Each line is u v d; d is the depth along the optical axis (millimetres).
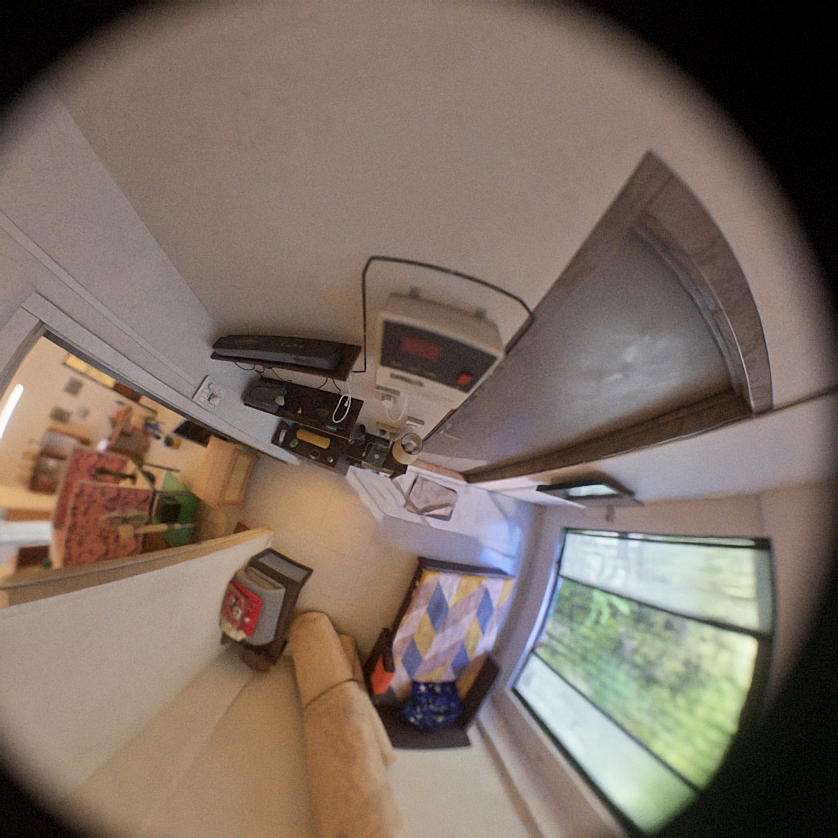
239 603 851
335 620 1318
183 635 426
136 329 233
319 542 1649
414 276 254
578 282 104
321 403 809
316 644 978
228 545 965
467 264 190
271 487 1854
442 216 132
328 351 423
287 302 395
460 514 1695
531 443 735
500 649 960
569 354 268
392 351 347
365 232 191
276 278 317
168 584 434
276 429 1330
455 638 957
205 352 533
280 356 458
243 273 300
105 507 499
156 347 322
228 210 135
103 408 1203
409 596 1319
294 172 90
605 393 261
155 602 333
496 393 568
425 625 1052
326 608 1374
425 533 1651
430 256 204
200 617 602
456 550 1558
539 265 126
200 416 604
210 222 149
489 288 211
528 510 1623
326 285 325
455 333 252
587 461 464
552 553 1146
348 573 1528
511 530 1565
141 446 2102
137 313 214
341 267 273
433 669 827
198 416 593
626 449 265
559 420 487
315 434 1230
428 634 1009
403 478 1863
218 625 766
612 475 418
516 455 930
